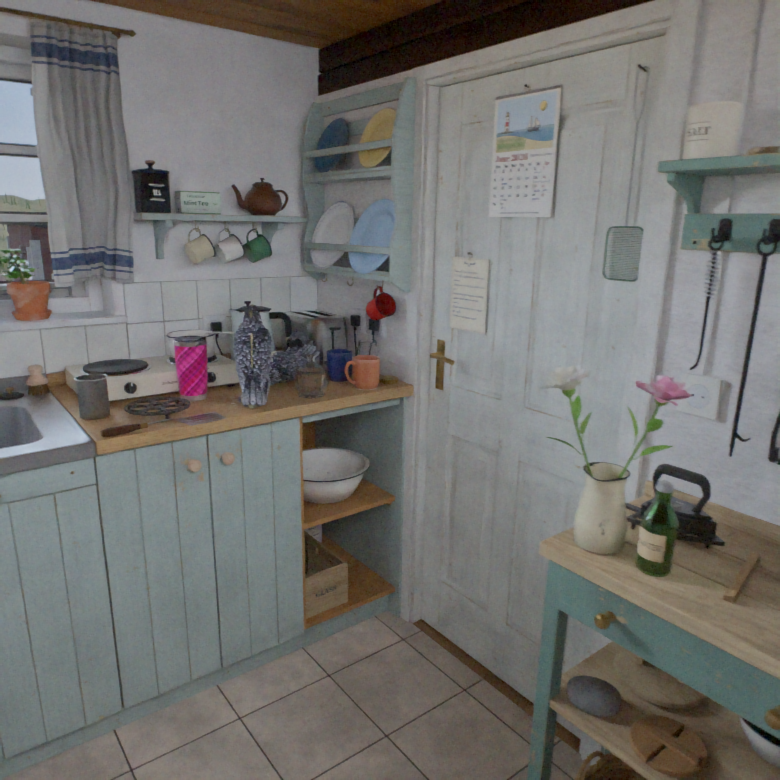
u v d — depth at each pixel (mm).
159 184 1863
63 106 1739
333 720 1780
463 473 1947
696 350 1270
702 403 1262
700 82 1186
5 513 1383
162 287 2044
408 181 1851
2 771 1561
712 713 1215
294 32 2015
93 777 1577
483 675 1971
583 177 1459
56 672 1531
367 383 1917
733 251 1169
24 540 1420
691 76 1189
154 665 1693
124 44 1831
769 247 1118
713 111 1073
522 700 1868
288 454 1809
